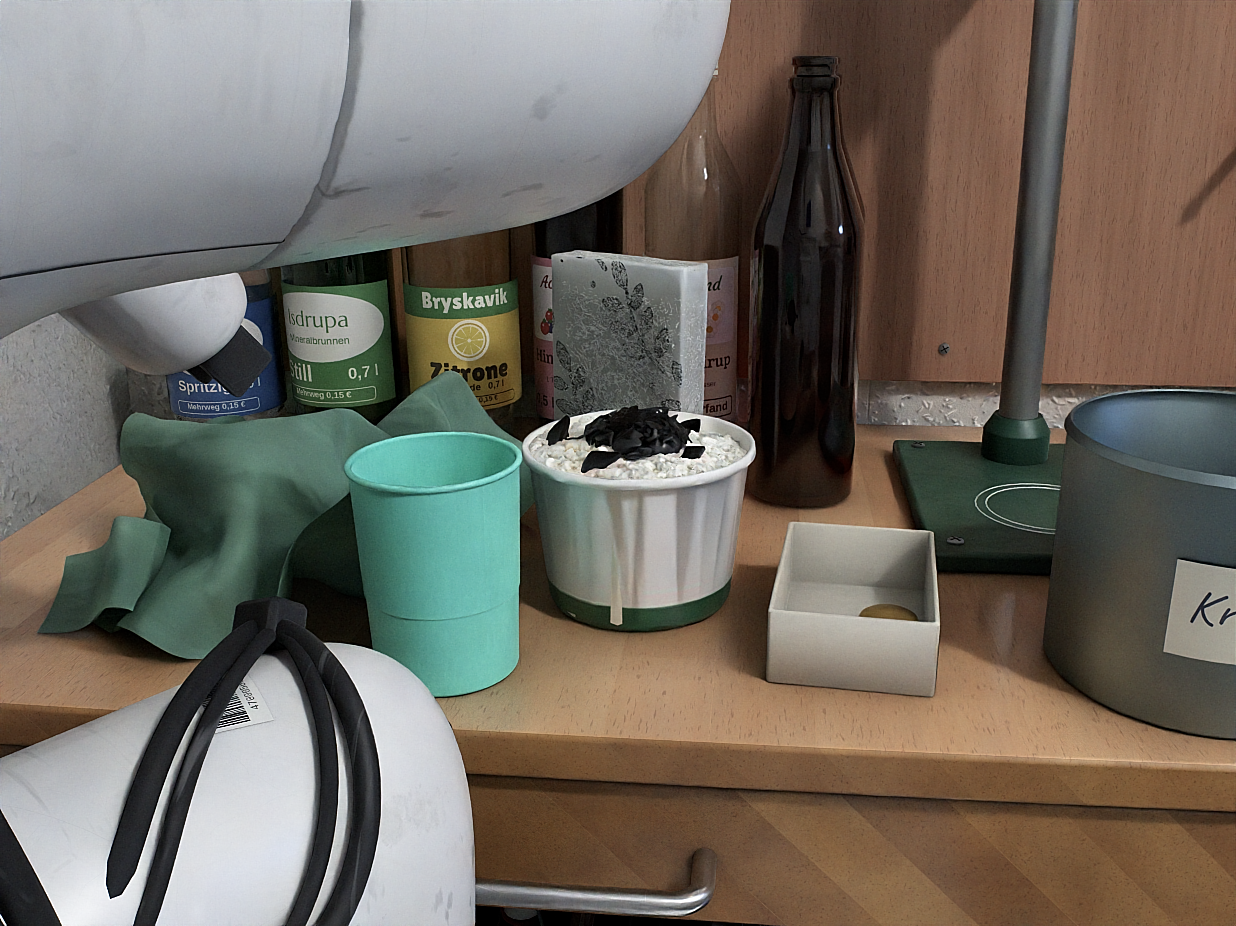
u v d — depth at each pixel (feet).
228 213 0.438
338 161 0.454
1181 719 1.536
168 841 0.740
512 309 2.629
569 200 0.603
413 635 1.627
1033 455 2.439
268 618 0.930
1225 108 2.523
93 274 0.425
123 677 1.726
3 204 0.364
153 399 3.083
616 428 1.833
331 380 2.644
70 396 2.815
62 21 0.345
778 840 1.603
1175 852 1.541
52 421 2.744
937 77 2.571
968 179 2.633
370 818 0.822
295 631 0.916
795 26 2.571
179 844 0.758
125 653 1.797
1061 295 2.692
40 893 0.513
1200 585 1.473
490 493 1.587
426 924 0.896
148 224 0.415
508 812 1.639
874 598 1.932
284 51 0.404
